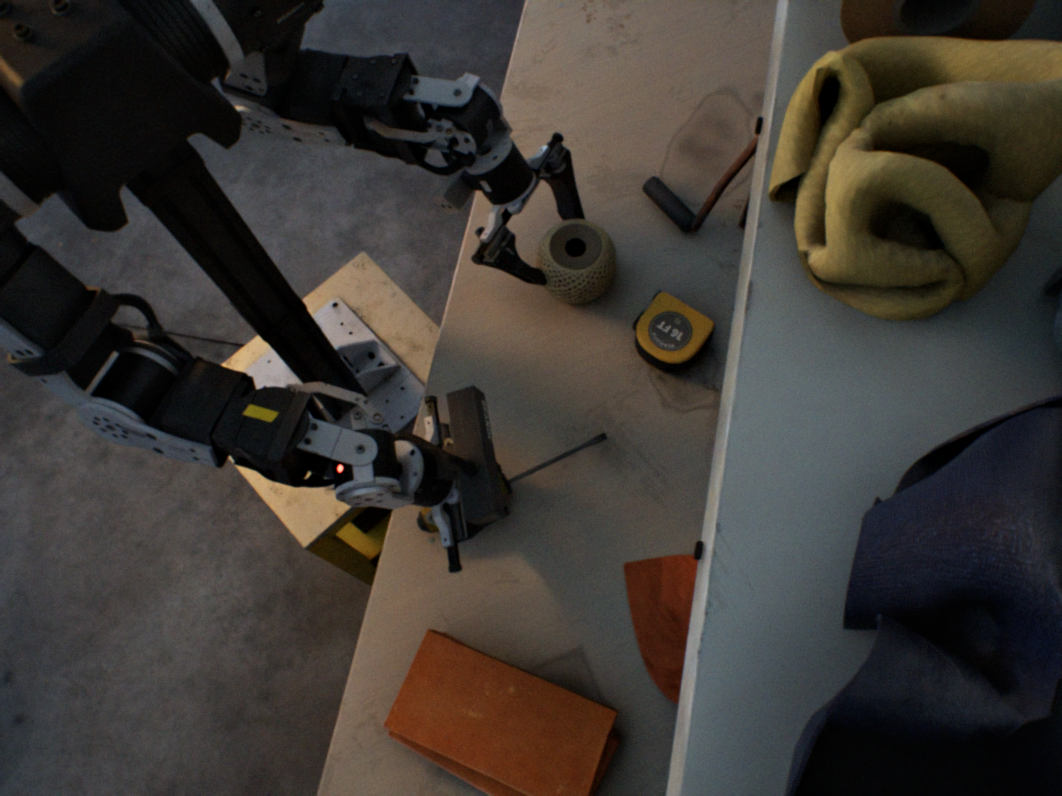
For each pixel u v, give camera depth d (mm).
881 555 387
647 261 1022
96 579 1721
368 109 836
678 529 912
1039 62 463
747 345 518
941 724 333
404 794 840
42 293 674
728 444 498
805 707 447
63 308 686
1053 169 458
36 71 575
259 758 1589
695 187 1053
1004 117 433
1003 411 495
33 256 670
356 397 762
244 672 1643
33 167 623
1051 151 446
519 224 1050
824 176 496
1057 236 530
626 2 1157
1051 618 311
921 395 501
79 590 1716
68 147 621
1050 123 434
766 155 562
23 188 626
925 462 476
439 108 834
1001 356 506
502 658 877
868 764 430
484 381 982
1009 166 461
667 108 1095
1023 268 524
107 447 1816
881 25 548
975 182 519
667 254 1024
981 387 500
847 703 348
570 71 1124
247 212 1996
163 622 1684
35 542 1755
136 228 1998
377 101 821
